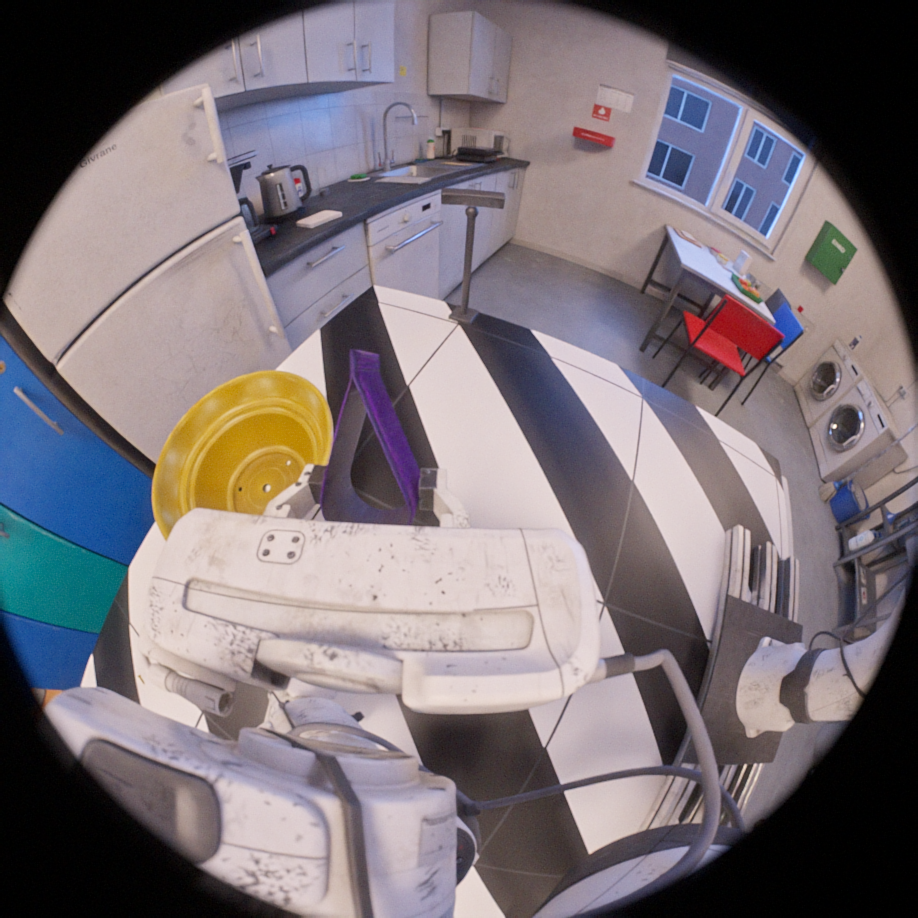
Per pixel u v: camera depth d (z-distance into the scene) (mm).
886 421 745
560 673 79
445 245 1568
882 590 655
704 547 458
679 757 265
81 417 418
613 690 349
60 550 372
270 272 688
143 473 628
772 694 217
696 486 522
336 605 104
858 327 1060
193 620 86
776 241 1267
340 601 103
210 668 79
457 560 119
